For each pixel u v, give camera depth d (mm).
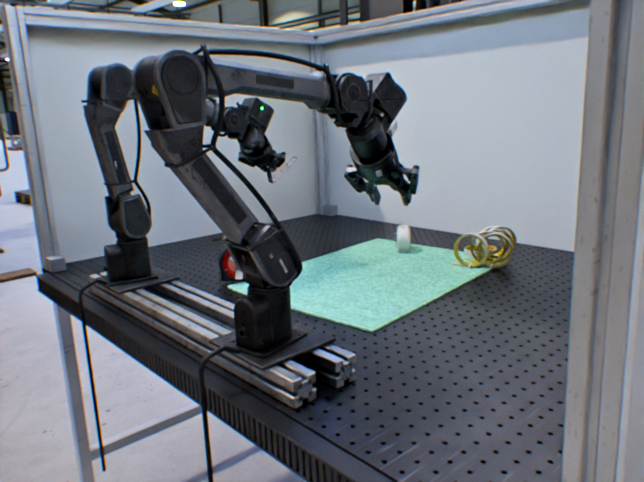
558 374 799
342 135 2000
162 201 1701
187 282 1314
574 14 1340
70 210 1527
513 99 1492
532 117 1462
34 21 1371
